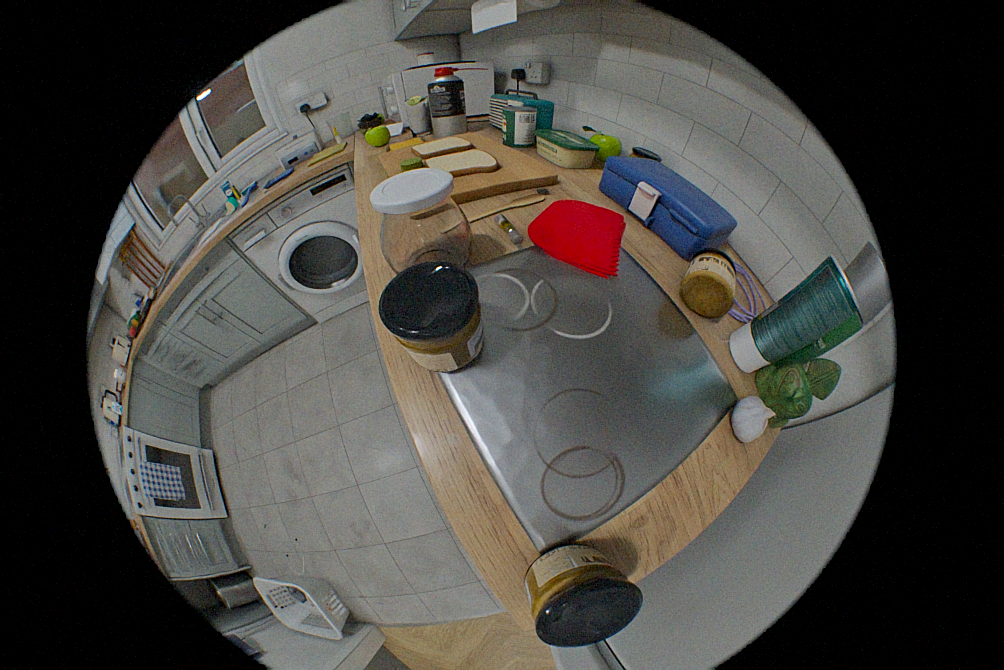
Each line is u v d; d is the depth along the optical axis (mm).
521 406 193
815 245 103
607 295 236
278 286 893
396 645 488
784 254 179
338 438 1028
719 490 146
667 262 260
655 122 253
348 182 665
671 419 182
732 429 170
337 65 294
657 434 177
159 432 424
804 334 97
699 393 189
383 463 986
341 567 731
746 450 158
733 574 79
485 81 449
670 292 239
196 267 466
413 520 878
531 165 327
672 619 76
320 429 1043
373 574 735
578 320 224
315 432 1035
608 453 174
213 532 478
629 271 250
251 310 872
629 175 254
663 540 135
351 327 1280
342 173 617
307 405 1094
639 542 138
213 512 585
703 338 214
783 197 121
